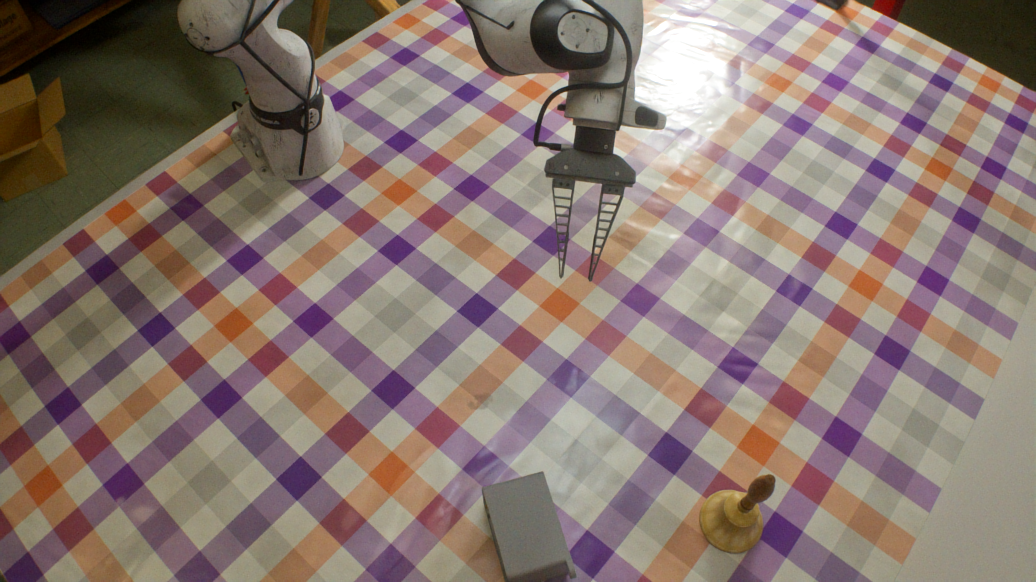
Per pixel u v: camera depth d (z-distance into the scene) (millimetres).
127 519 863
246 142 1189
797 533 863
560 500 889
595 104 871
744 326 1036
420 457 920
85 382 974
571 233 1132
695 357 1006
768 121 1287
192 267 1091
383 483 900
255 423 944
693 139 1257
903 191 1194
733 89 1337
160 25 2928
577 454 924
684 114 1294
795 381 985
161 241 1121
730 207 1166
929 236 1137
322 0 2473
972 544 664
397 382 982
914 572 775
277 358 1001
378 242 1120
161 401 959
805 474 907
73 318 1035
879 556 844
